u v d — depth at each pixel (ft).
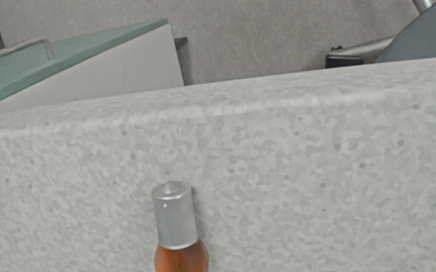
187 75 3.660
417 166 0.438
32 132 0.570
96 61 2.160
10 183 0.625
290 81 0.511
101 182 0.570
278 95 0.467
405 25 2.993
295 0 3.147
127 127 0.520
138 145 0.527
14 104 1.574
